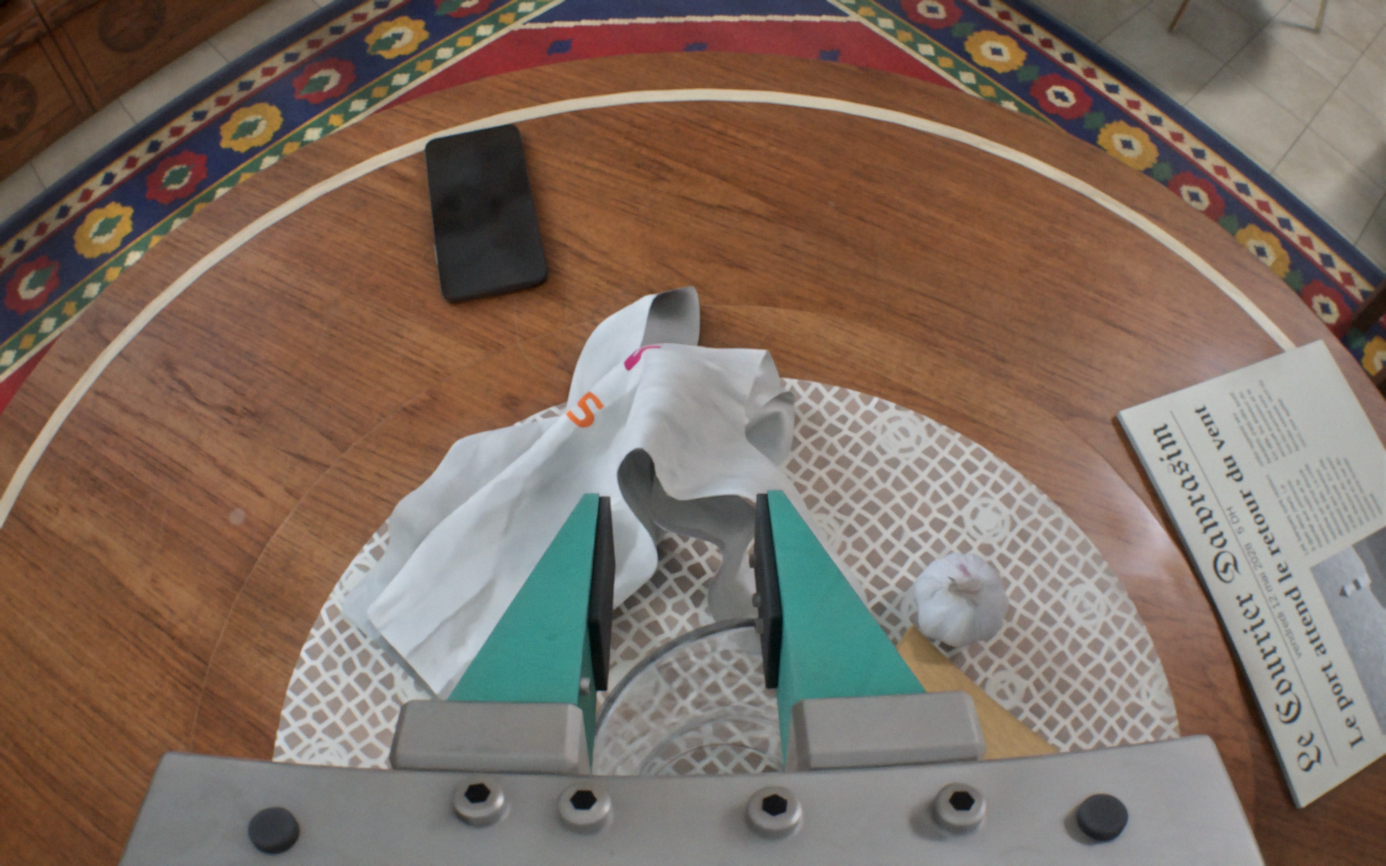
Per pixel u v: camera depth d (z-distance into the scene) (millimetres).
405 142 707
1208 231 683
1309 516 568
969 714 123
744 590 518
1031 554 533
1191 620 513
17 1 1258
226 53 1563
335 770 109
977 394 579
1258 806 488
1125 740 483
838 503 545
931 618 485
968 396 578
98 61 1435
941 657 493
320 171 694
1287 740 501
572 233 667
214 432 594
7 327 1290
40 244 1363
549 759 119
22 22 1252
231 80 1521
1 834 467
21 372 1254
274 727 482
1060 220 682
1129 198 695
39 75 1360
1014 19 1609
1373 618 534
